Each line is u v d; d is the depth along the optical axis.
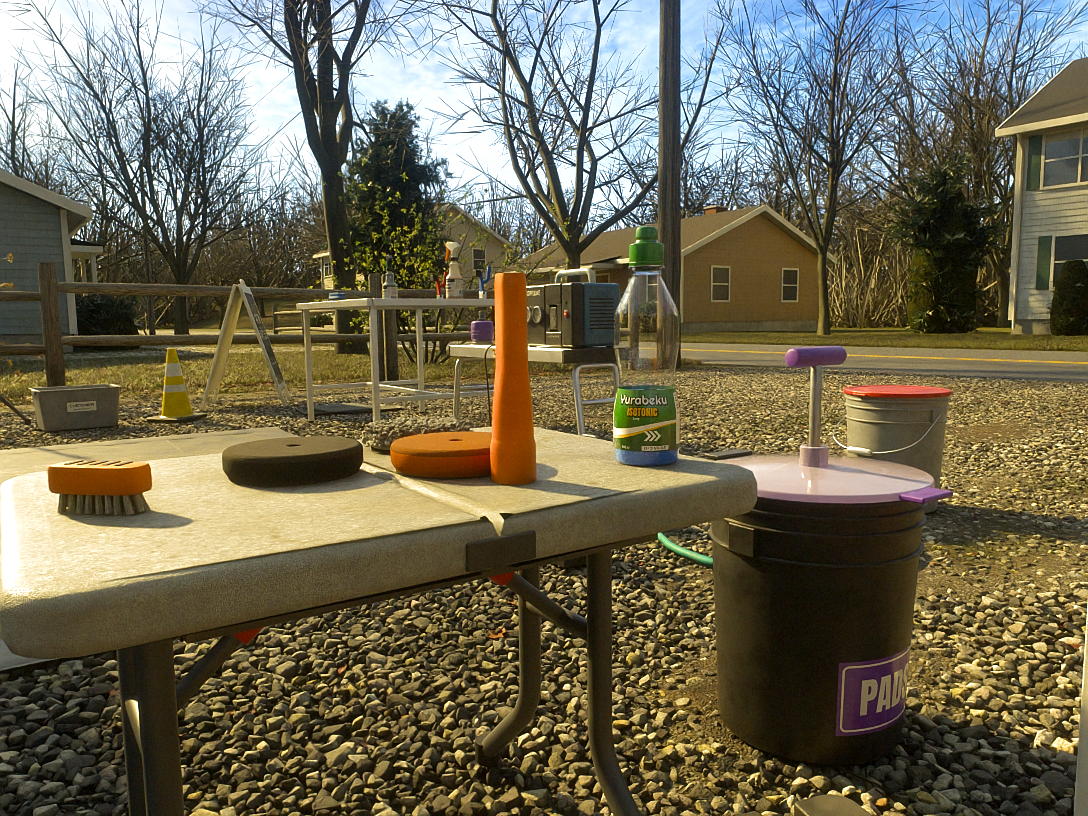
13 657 1.449
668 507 0.686
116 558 0.499
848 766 1.095
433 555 0.560
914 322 24.498
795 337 21.397
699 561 1.965
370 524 0.575
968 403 5.489
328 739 1.183
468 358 3.473
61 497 0.619
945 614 1.624
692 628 1.579
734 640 1.132
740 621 1.116
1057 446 3.664
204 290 6.840
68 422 4.642
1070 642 1.488
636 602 1.729
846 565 1.026
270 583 0.497
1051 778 1.051
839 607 1.039
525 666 0.977
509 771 1.082
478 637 1.539
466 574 0.591
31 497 0.681
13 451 3.841
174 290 6.707
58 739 1.185
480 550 0.578
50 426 4.586
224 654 0.701
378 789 1.055
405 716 1.244
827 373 8.488
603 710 0.861
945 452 3.535
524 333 0.697
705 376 8.322
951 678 1.341
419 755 1.147
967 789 1.043
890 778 1.058
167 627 0.466
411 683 1.344
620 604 1.705
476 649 1.504
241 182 35.736
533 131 25.580
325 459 0.722
